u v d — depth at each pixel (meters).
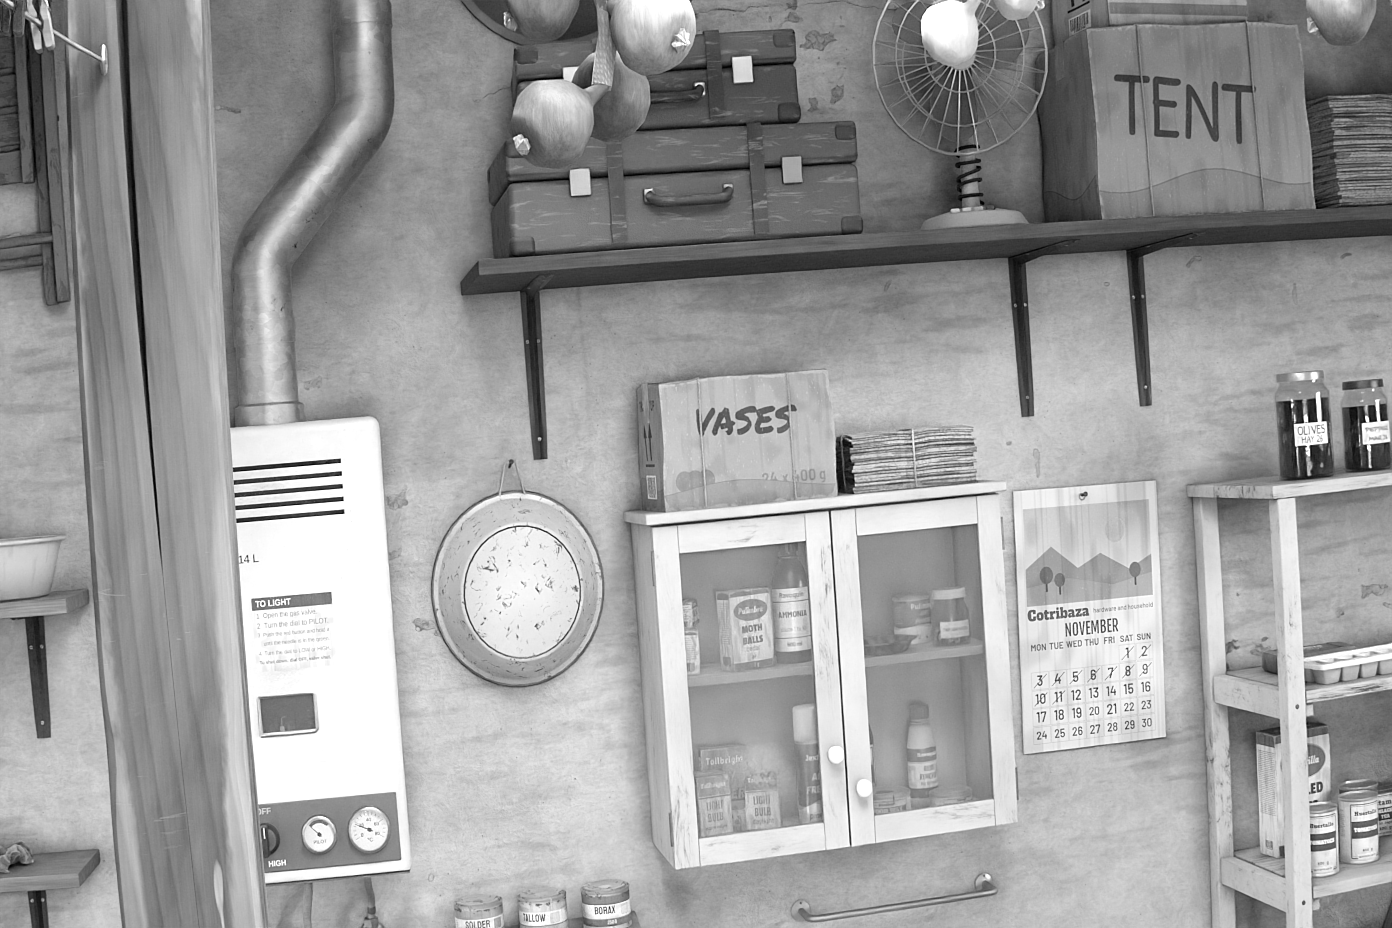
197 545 1.281
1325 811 3.222
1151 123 3.193
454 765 3.267
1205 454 3.529
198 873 1.274
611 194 3.016
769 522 3.133
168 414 1.280
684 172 3.066
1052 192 3.415
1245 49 3.223
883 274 3.425
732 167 3.066
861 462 3.197
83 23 1.275
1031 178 3.481
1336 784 3.564
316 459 3.004
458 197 3.294
